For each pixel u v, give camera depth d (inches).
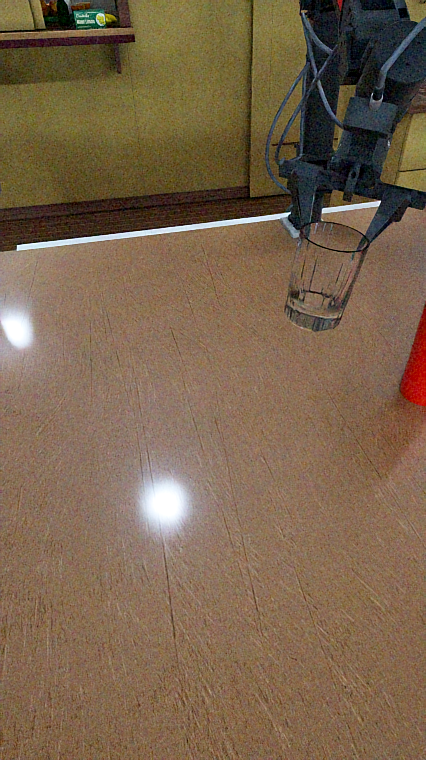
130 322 30.68
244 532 19.76
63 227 115.11
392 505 20.53
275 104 111.99
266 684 15.80
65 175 114.71
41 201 117.41
